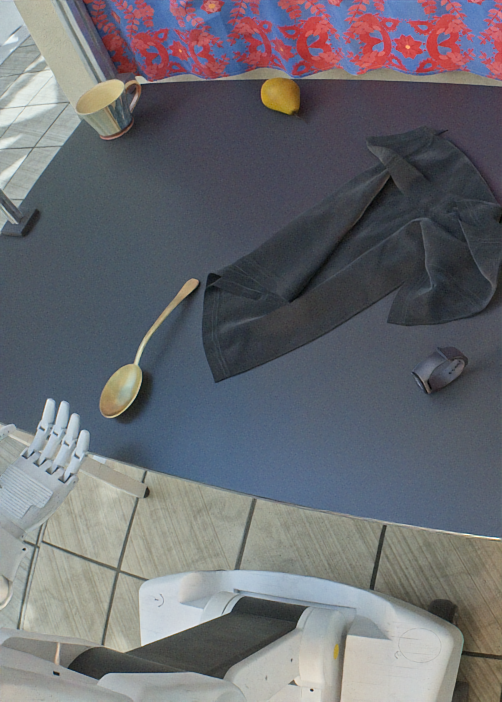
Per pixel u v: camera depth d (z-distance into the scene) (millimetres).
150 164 947
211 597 930
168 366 740
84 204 904
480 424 700
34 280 820
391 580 1267
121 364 741
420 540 1319
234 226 864
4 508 515
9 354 747
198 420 700
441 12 932
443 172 902
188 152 958
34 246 858
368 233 848
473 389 724
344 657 893
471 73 1115
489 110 988
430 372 671
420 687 828
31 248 856
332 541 1315
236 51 1028
